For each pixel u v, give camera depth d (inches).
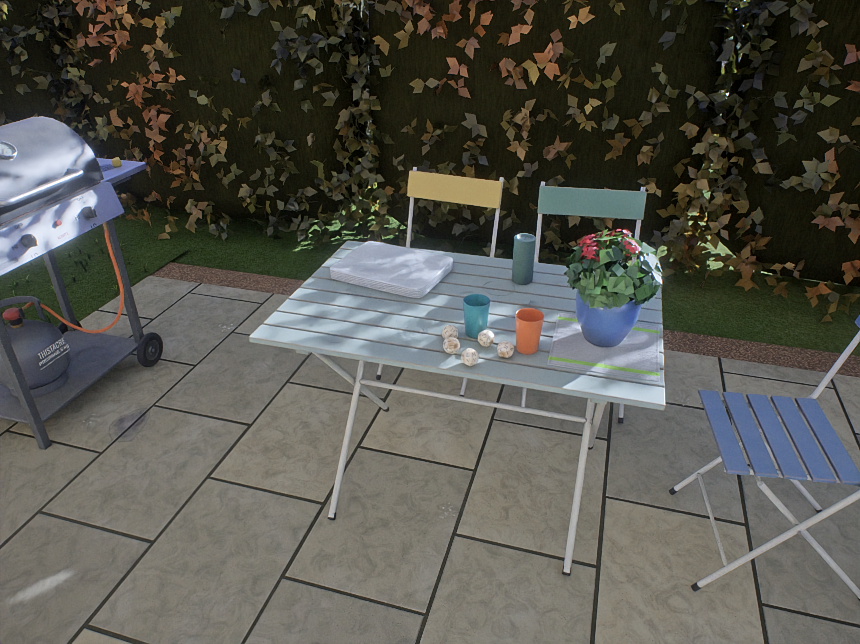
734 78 120.16
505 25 122.91
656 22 117.45
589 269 61.59
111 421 101.32
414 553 78.97
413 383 109.74
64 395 99.41
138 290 140.22
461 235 150.93
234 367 114.20
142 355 110.97
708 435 97.76
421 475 90.65
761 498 86.45
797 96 115.99
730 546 79.65
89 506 85.88
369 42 136.08
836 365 73.81
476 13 123.66
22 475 90.99
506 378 62.36
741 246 133.67
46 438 95.34
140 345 110.60
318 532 81.90
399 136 141.96
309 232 154.32
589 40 121.23
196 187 160.47
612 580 75.47
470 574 76.25
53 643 68.90
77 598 73.68
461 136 137.33
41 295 138.42
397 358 65.49
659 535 81.18
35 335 96.29
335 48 139.31
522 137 133.23
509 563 77.58
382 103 140.75
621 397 59.65
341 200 156.93
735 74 120.53
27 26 156.66
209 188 161.69
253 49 140.42
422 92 135.33
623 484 88.91
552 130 130.84
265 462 93.15
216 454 94.68
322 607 72.51
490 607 72.41
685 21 116.42
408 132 140.83
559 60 124.06
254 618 71.42
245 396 106.81
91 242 163.34
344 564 77.62
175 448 95.82
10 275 147.03
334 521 83.45
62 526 82.89
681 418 101.30
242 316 130.07
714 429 71.22
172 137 156.82
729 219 132.37
